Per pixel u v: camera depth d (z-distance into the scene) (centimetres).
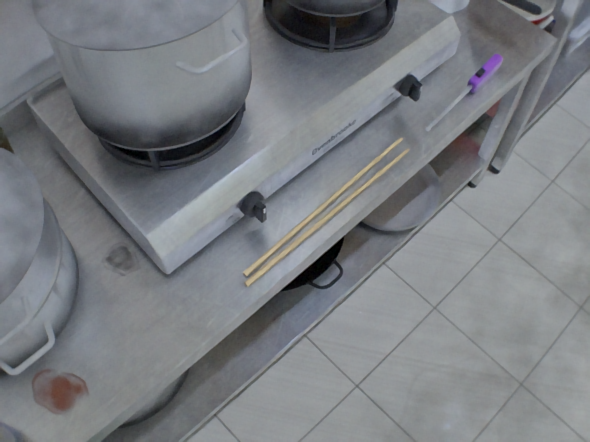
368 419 139.1
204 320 88.8
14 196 75.4
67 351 85.4
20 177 78.5
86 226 97.0
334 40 100.8
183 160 88.8
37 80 106.7
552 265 162.2
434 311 154.4
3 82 100.9
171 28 67.0
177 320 88.6
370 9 99.5
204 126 82.0
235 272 93.2
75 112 95.3
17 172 79.0
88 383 82.9
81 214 98.2
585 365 146.3
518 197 174.3
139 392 82.5
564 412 139.7
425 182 157.3
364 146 107.0
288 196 100.9
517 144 185.3
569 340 150.1
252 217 98.6
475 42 123.0
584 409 139.9
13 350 78.2
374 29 106.7
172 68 70.5
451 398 142.0
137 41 66.0
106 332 87.2
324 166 104.4
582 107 195.2
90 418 80.2
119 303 89.8
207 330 87.9
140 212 85.2
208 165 89.9
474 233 167.3
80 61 69.3
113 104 74.7
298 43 104.1
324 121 97.0
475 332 151.4
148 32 66.5
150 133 79.3
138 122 77.3
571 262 162.7
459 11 128.4
